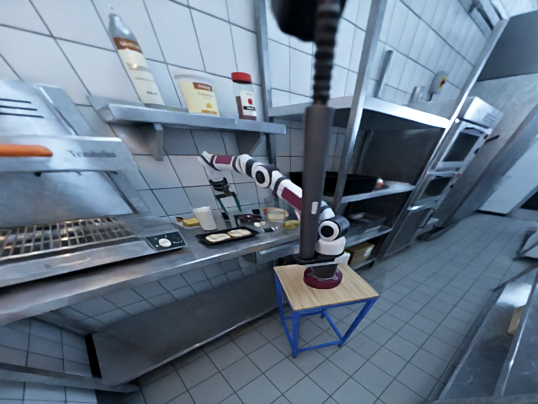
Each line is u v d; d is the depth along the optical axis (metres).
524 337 0.813
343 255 0.620
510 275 2.108
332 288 0.736
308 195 0.406
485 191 2.650
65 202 0.657
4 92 0.469
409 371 1.146
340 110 0.722
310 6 0.236
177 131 0.777
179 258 0.667
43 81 0.538
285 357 1.201
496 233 3.250
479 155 1.979
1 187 0.559
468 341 1.343
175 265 0.627
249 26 0.701
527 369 0.690
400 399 1.014
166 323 1.181
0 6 0.447
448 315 1.556
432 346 1.300
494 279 2.031
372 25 0.511
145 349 1.027
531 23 1.403
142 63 0.522
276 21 0.246
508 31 1.479
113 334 1.102
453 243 2.830
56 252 0.582
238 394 1.013
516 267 2.265
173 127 0.740
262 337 1.324
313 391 1.036
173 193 0.917
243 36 0.708
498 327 1.229
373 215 1.634
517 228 3.510
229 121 0.686
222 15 0.647
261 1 0.653
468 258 2.430
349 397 1.016
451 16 1.167
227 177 1.017
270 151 1.028
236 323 1.197
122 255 0.601
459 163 1.527
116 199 0.732
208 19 0.635
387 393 1.038
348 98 0.648
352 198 0.995
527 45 1.463
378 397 1.020
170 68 0.657
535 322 0.889
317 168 0.360
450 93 1.666
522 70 1.538
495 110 1.264
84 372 0.916
